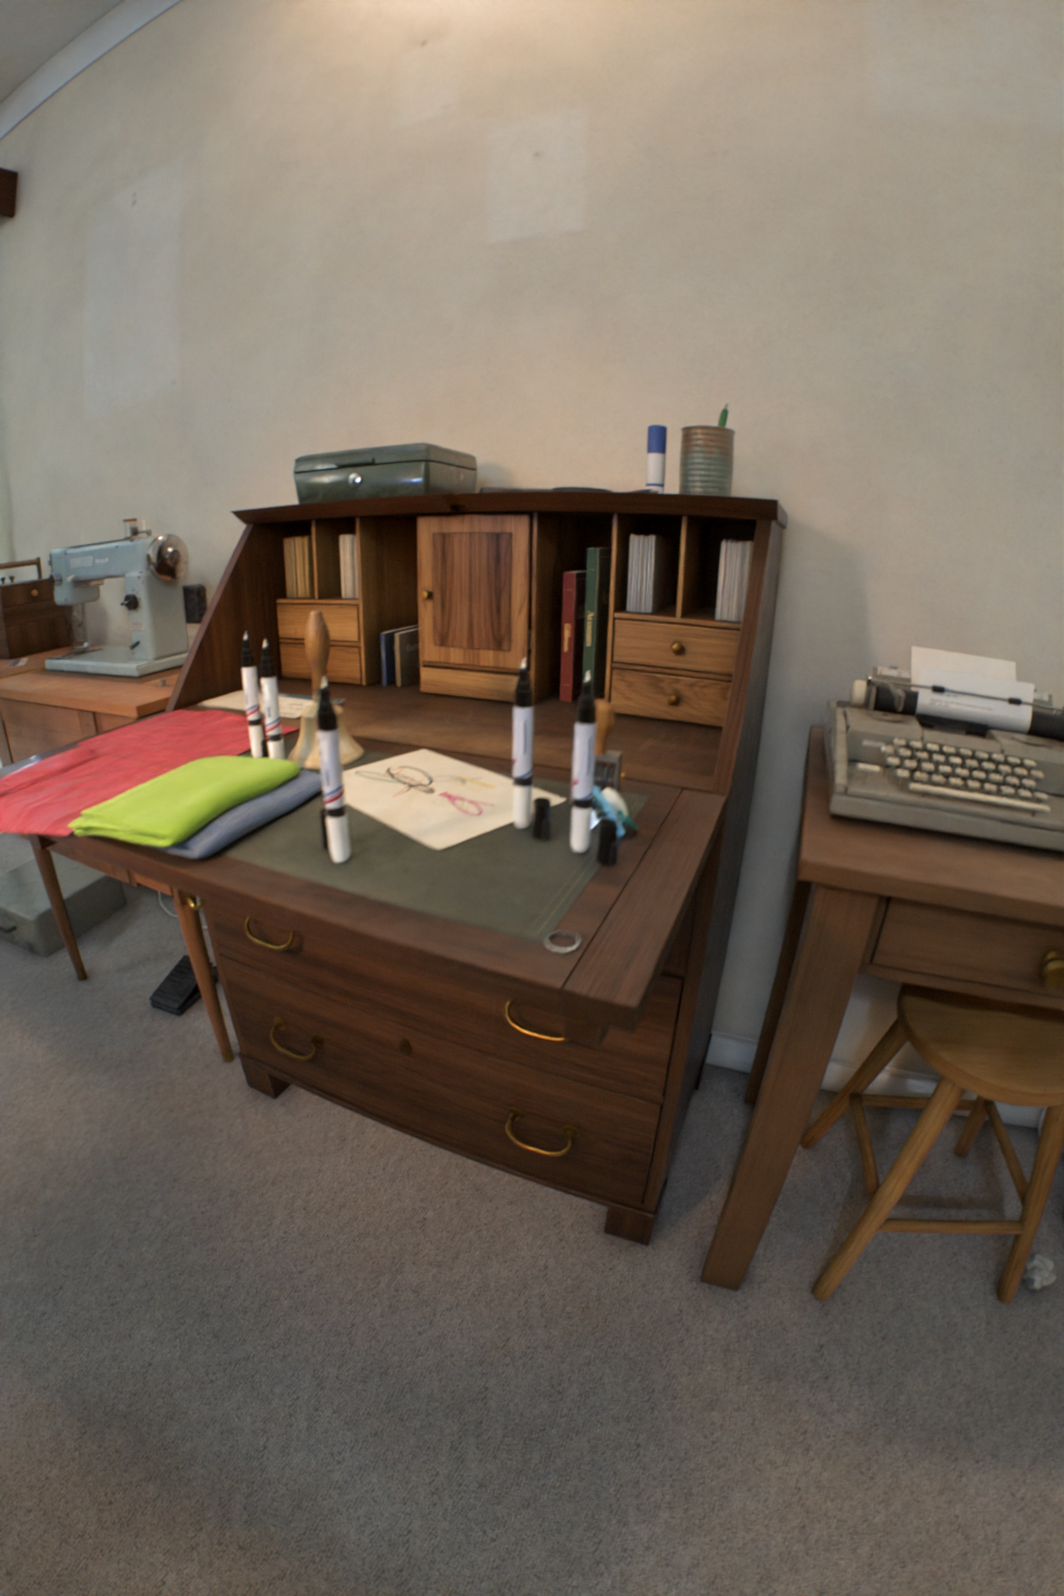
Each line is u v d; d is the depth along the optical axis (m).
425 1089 0.962
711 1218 0.955
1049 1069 0.652
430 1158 1.066
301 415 1.144
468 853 0.504
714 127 0.712
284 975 1.003
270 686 0.614
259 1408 0.636
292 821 0.550
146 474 1.344
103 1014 1.330
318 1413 0.643
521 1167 0.952
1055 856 0.564
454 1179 1.027
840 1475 0.560
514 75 0.764
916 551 0.853
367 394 1.081
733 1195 0.757
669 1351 0.747
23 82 0.992
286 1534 0.494
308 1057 1.011
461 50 0.767
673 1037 0.756
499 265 0.912
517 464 1.033
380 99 0.846
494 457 1.042
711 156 0.734
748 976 1.202
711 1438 0.627
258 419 1.182
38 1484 0.470
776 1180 0.722
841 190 0.692
